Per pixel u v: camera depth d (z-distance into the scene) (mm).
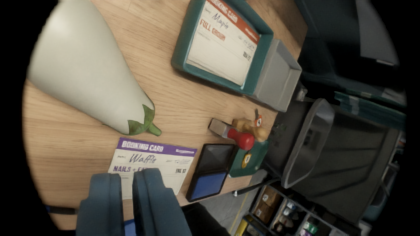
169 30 206
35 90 133
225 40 258
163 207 54
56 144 160
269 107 448
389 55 281
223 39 255
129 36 178
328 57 617
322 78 900
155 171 70
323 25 427
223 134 285
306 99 1233
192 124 284
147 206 53
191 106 270
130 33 177
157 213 51
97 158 196
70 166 176
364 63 524
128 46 181
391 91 619
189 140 291
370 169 901
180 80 241
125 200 242
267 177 3210
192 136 293
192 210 1500
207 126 310
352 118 1013
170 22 203
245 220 3009
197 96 271
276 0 324
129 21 172
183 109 261
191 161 309
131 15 171
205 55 243
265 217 2958
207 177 340
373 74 567
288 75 450
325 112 817
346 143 1018
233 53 279
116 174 65
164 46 209
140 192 58
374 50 299
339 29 411
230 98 328
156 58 207
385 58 301
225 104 324
